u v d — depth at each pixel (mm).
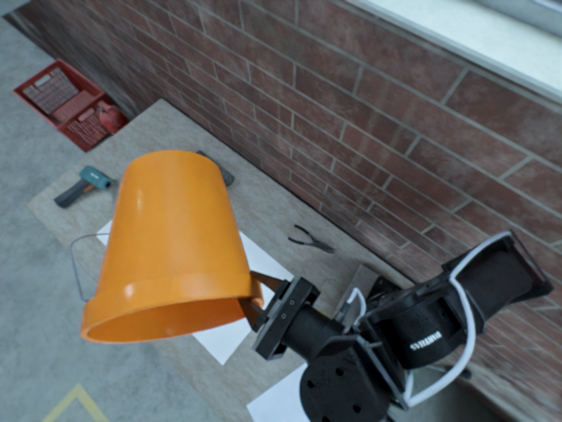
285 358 763
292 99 593
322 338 315
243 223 918
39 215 935
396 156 512
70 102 2111
